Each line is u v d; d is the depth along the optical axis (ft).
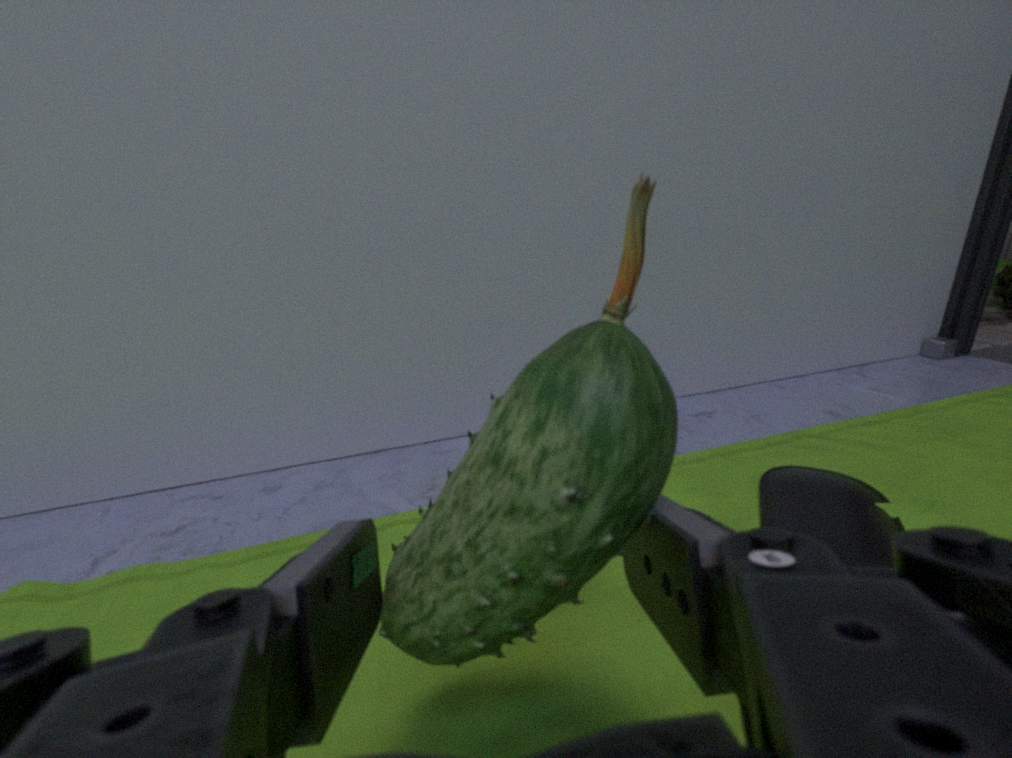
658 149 1.036
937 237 1.351
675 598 0.235
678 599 0.226
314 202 0.884
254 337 0.932
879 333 1.412
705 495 0.831
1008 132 1.265
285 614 0.207
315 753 0.471
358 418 1.046
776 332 1.299
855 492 0.768
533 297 1.067
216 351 0.921
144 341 0.881
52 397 0.869
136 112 0.770
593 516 0.218
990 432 0.998
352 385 1.018
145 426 0.929
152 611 0.660
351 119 0.857
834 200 1.210
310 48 0.807
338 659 0.235
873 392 1.237
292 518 0.857
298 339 0.956
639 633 0.581
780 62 1.049
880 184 1.234
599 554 0.235
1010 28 1.188
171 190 0.817
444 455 1.049
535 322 1.089
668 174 1.061
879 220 1.272
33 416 0.870
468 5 0.850
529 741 0.469
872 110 1.154
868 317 1.378
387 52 0.839
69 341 0.848
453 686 0.516
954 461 0.901
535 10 0.882
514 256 1.024
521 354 1.105
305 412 1.008
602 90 0.962
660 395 0.222
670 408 0.227
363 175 0.892
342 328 0.973
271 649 0.171
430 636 0.290
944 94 1.198
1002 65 1.218
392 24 0.828
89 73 0.739
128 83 0.756
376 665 0.561
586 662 0.548
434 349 1.042
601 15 0.916
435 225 0.958
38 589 0.696
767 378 1.345
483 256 1.005
